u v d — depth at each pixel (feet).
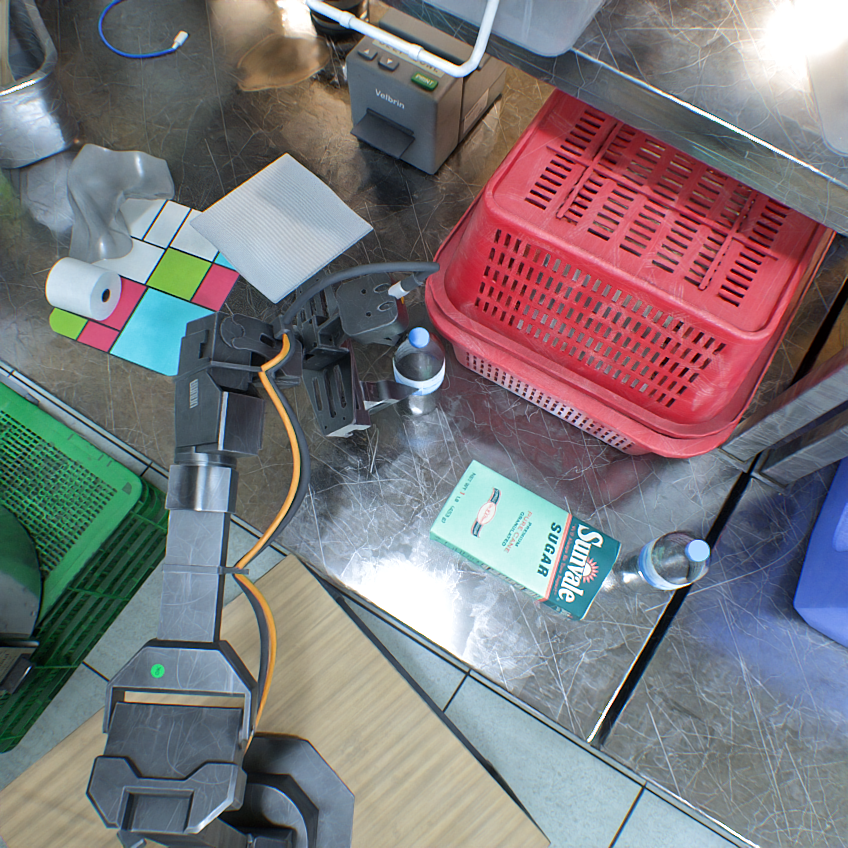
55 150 3.090
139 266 2.976
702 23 1.603
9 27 2.979
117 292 2.896
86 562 4.204
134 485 4.339
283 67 3.297
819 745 2.449
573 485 2.721
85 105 3.228
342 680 3.040
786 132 1.515
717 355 1.932
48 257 2.993
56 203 3.072
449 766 2.942
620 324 2.033
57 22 3.374
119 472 4.362
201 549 1.834
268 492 2.703
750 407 2.821
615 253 1.916
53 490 4.324
